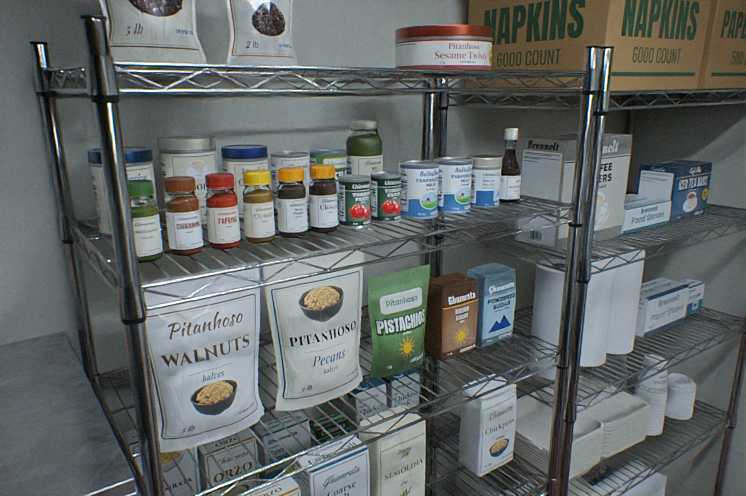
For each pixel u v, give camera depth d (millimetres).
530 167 1349
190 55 835
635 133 2053
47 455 747
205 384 902
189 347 885
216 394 914
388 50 1410
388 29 1397
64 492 679
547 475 1359
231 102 1216
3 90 991
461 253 1715
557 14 1250
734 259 1855
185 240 823
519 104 1714
